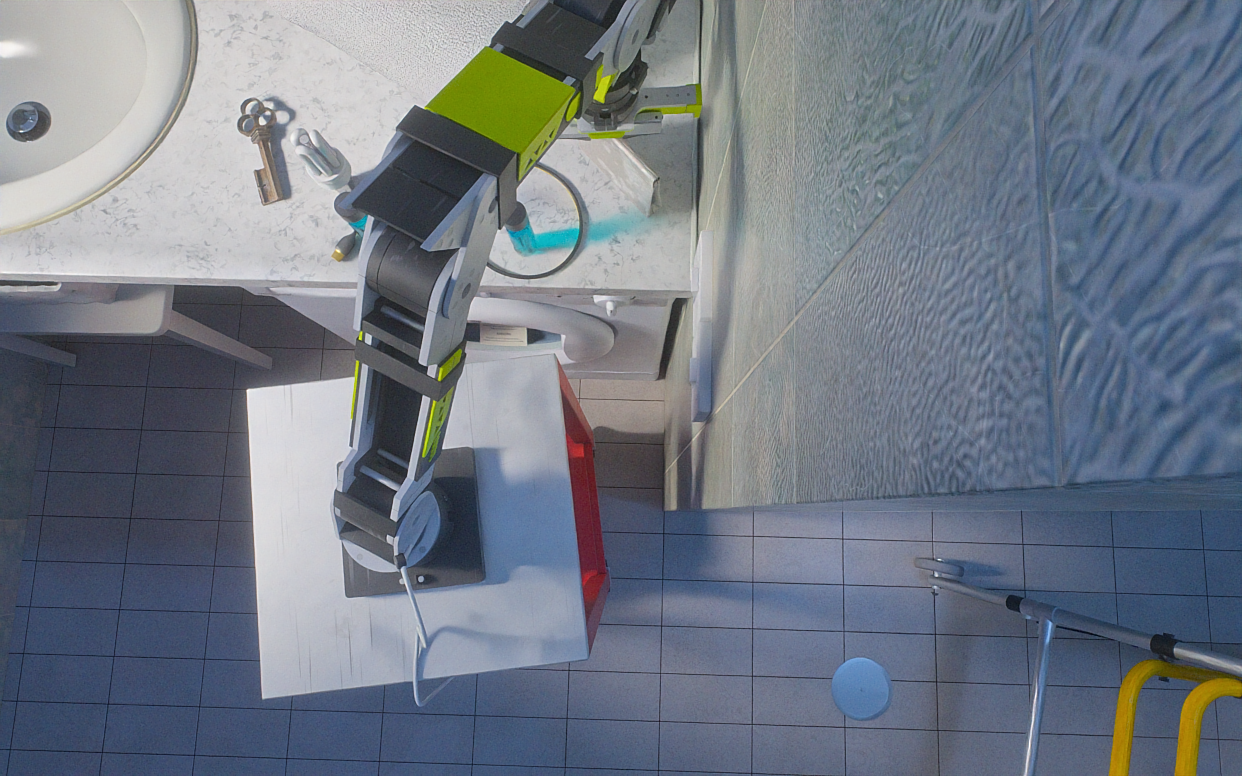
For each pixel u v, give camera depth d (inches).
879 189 8.82
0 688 66.66
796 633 67.23
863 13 9.66
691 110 30.04
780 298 14.73
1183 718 43.97
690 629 67.34
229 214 36.11
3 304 53.21
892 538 68.33
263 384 70.77
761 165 17.51
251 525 68.92
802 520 68.62
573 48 21.76
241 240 35.92
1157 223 4.07
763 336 16.58
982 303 6.11
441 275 19.55
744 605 67.60
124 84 41.55
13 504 67.49
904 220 7.97
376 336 21.26
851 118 10.08
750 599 67.67
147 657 67.37
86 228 36.06
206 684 66.98
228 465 69.72
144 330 52.87
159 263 35.79
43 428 70.33
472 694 66.69
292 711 66.60
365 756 66.02
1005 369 5.70
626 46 23.20
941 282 6.95
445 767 65.85
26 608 68.03
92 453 69.97
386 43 33.78
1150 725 65.90
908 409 7.70
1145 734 65.80
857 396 9.47
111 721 66.60
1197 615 67.19
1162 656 48.43
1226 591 67.46
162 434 70.17
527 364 33.55
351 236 35.43
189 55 37.13
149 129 36.34
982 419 6.06
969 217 6.40
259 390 33.47
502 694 66.67
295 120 36.76
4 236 36.03
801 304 12.83
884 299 8.54
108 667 67.25
